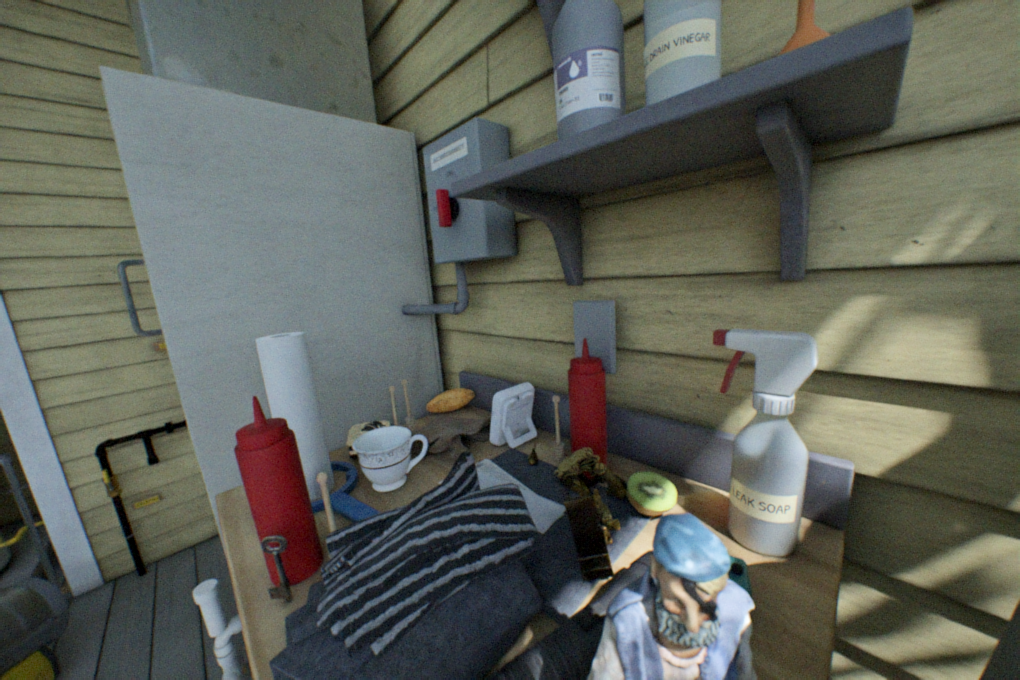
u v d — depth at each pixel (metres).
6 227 1.215
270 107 0.634
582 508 0.360
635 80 0.479
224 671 0.738
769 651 0.270
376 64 0.944
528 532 0.336
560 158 0.358
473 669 0.268
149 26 0.555
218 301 0.608
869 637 0.401
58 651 1.166
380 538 0.328
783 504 0.341
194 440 0.599
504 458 0.597
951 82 0.290
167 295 0.560
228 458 0.635
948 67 0.290
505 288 0.754
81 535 1.392
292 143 0.664
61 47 1.260
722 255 0.444
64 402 1.340
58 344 1.318
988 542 0.324
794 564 0.346
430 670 0.250
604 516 0.357
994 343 0.300
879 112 0.279
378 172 0.785
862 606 0.404
